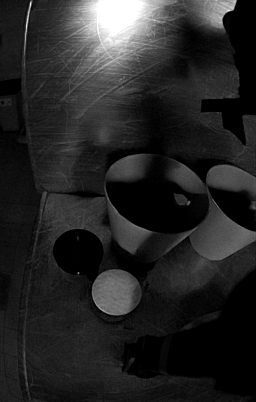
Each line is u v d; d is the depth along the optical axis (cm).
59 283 39.5
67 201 54.7
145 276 43.8
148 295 40.7
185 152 48.1
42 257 42.8
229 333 6.3
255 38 11.9
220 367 5.3
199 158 49.5
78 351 30.2
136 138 44.8
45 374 24.7
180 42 28.5
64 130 42.1
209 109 25.2
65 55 29.7
